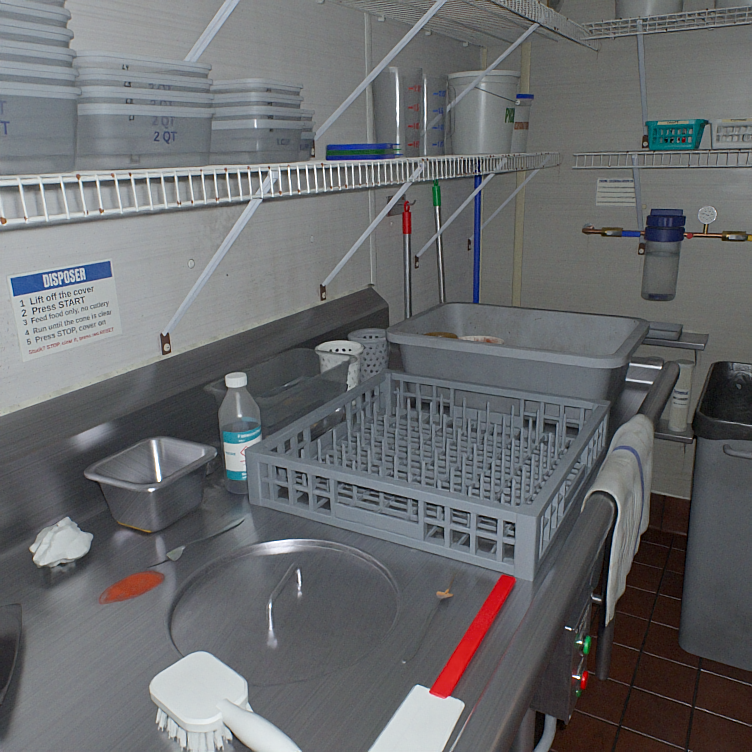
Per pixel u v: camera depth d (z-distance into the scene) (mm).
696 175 2302
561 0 2196
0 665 802
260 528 1108
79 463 1143
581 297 2604
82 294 1176
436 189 2302
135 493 1062
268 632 875
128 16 1189
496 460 1300
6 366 1079
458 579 964
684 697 1878
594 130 2420
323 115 1724
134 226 1259
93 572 1001
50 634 873
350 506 1088
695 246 2363
